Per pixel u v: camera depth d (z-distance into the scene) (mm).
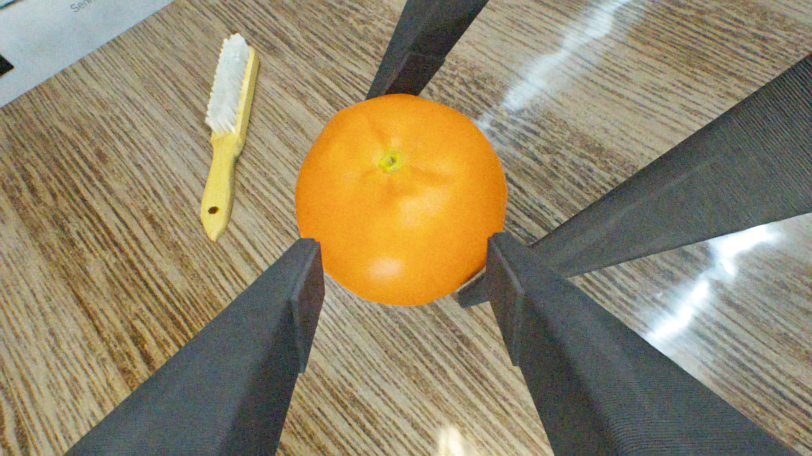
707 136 77
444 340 428
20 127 606
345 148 119
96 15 769
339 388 418
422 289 121
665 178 83
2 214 545
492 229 121
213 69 618
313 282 91
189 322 462
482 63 575
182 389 53
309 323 86
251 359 59
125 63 641
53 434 427
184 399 52
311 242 98
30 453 421
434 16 123
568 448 58
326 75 593
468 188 113
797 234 439
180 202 528
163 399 52
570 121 522
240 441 51
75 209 538
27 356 463
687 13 576
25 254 517
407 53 132
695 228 80
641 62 549
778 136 70
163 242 506
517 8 611
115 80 628
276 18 651
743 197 74
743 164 74
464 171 114
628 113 519
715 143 76
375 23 626
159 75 624
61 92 627
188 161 553
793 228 442
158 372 57
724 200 76
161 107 597
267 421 61
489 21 606
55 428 429
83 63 649
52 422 432
